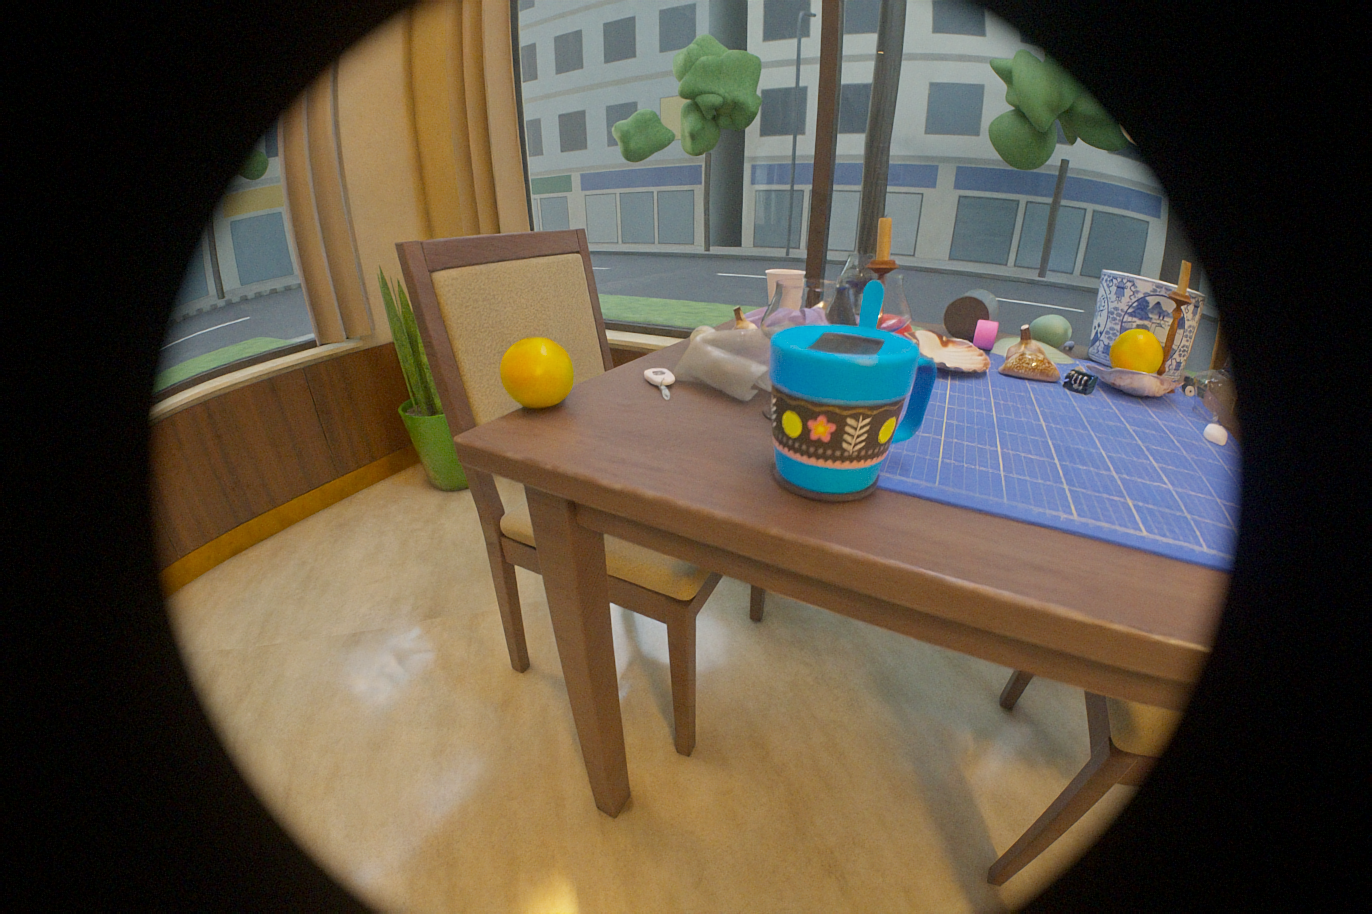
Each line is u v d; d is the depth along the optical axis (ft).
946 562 0.916
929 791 2.712
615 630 3.934
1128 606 0.783
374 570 4.539
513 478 1.378
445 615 4.042
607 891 2.262
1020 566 0.899
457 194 5.488
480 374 2.602
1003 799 2.614
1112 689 0.949
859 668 3.583
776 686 3.454
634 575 2.400
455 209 5.604
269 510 4.932
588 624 1.831
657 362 2.185
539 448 1.372
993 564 0.907
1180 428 1.538
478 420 2.628
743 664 3.633
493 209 5.110
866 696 3.358
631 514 1.203
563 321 3.140
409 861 2.296
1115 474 1.217
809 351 0.944
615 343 5.264
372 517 5.375
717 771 2.886
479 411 2.621
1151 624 0.737
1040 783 2.670
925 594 0.905
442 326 2.379
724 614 4.098
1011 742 2.955
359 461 5.826
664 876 2.339
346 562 4.632
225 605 3.951
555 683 3.463
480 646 3.752
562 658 1.989
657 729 3.148
